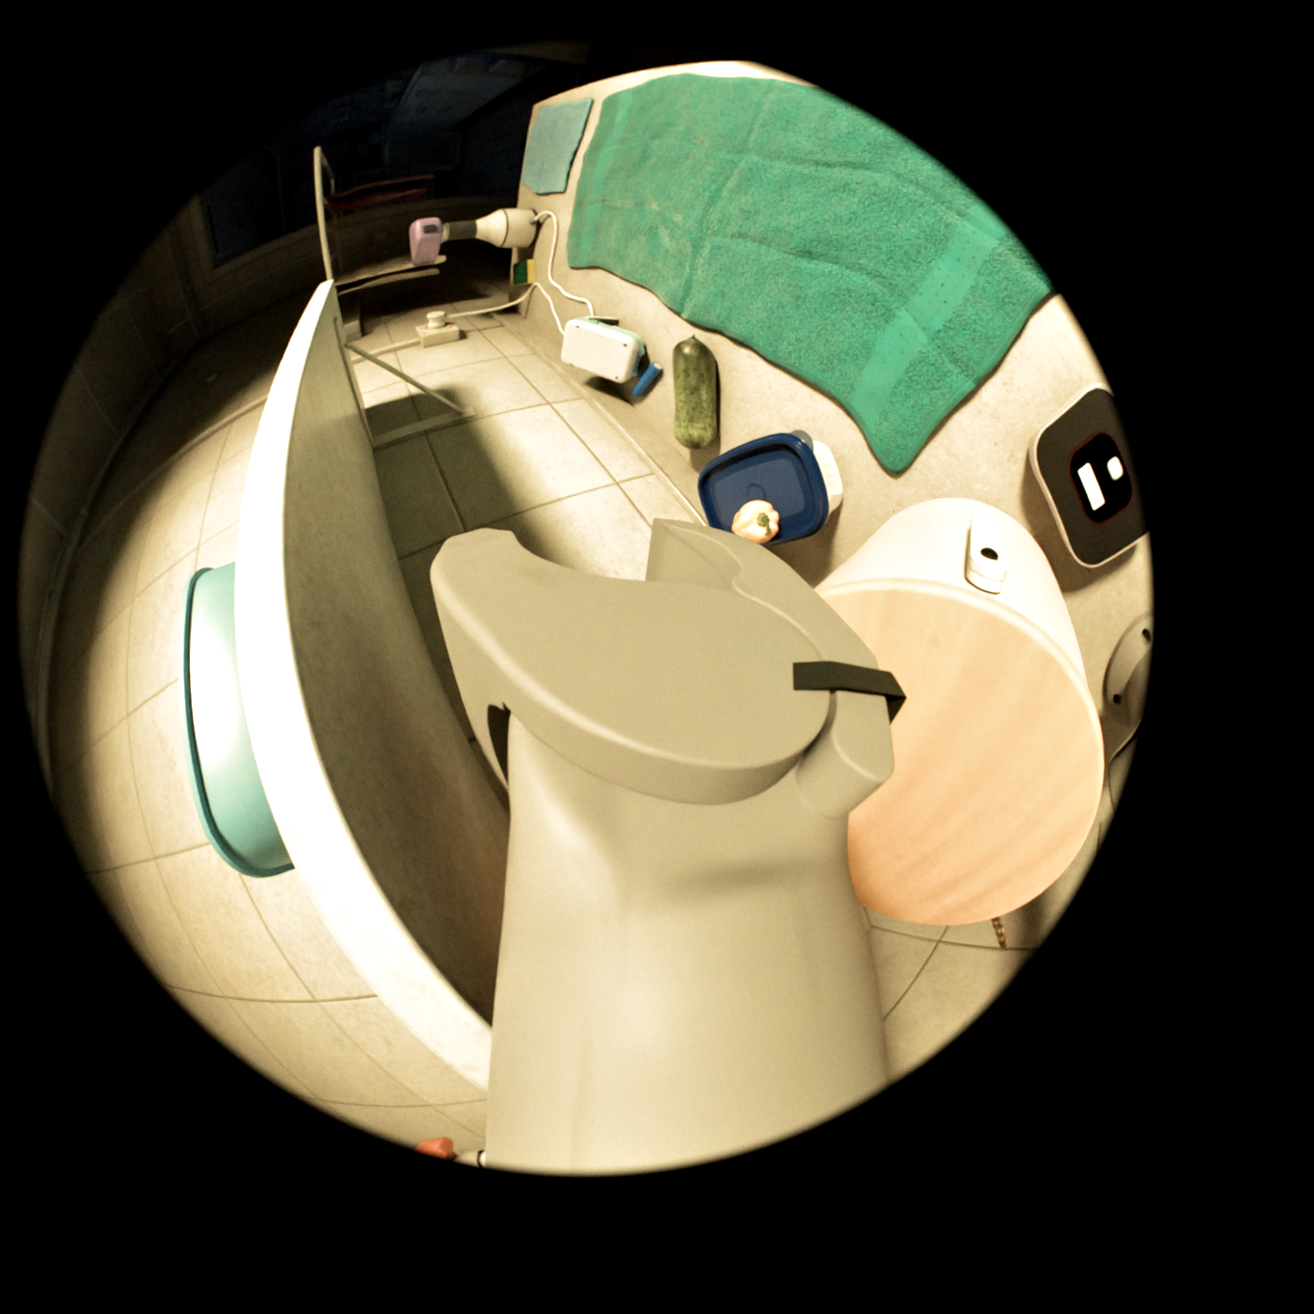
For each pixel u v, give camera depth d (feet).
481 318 2.021
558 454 1.368
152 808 0.372
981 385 0.294
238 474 1.056
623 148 0.512
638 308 1.165
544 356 1.703
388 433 1.268
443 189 6.101
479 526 1.145
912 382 0.471
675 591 0.210
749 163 0.319
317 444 0.383
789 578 0.236
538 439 1.393
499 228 1.189
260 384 1.401
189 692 0.220
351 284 1.562
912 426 0.530
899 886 0.302
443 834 0.298
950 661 0.232
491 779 0.818
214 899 0.349
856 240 0.318
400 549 1.053
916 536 0.405
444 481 1.208
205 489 0.980
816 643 0.167
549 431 1.430
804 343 0.685
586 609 0.189
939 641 0.243
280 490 0.238
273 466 0.248
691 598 0.203
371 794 0.204
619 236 0.930
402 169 3.764
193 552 0.845
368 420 1.311
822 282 0.504
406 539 1.073
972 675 0.204
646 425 1.501
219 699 0.238
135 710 0.490
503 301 2.290
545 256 1.408
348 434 0.690
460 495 1.190
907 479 0.629
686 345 0.955
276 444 0.262
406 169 3.598
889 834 0.337
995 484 0.375
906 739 0.305
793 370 0.776
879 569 0.371
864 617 0.338
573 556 1.157
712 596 0.206
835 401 0.724
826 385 0.706
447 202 2.763
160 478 0.926
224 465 1.062
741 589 0.216
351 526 0.502
